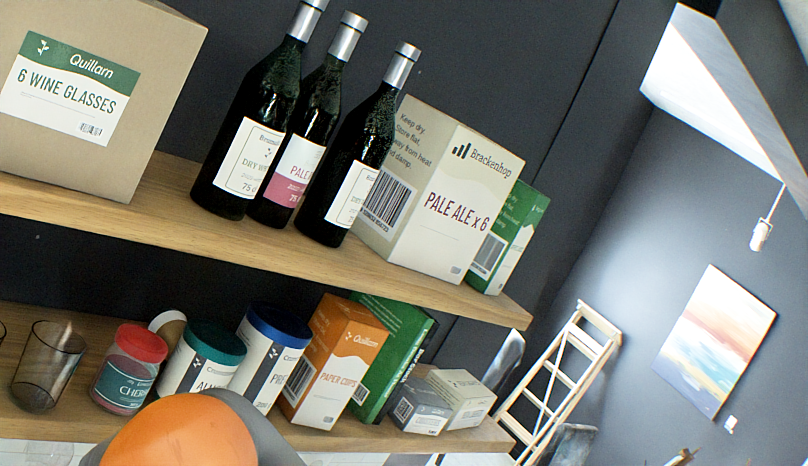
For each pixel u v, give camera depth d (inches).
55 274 50.92
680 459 117.85
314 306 61.93
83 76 33.05
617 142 191.53
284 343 46.57
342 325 48.56
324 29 49.02
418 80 54.29
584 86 62.10
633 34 61.60
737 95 78.56
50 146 34.20
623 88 64.75
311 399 50.36
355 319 48.56
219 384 45.28
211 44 46.61
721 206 172.80
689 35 69.97
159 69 33.98
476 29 53.98
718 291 170.71
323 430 51.92
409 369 54.12
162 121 35.30
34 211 34.19
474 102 57.69
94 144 34.82
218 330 46.72
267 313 48.08
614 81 63.64
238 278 57.17
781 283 156.15
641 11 60.54
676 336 180.07
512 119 60.48
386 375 54.11
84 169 35.27
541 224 69.28
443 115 46.25
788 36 67.23
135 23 32.57
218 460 28.57
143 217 36.54
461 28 53.37
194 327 45.73
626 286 196.13
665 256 186.54
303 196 55.04
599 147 67.49
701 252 177.19
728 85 77.43
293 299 60.56
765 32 64.28
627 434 189.91
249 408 32.53
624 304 196.09
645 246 192.11
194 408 29.92
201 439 28.73
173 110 48.02
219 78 48.05
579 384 197.11
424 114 47.56
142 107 34.65
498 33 55.04
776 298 157.06
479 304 50.98
